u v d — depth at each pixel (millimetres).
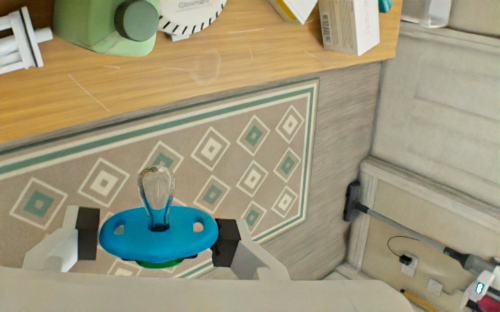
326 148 2111
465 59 1844
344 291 156
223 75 540
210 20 448
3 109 370
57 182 1202
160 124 1385
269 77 598
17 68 353
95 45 307
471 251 1996
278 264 171
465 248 2020
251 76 573
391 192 2304
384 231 2416
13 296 113
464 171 2010
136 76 456
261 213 1926
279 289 148
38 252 140
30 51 350
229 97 1550
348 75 2023
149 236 169
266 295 144
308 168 2055
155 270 1598
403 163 2281
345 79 2018
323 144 2080
